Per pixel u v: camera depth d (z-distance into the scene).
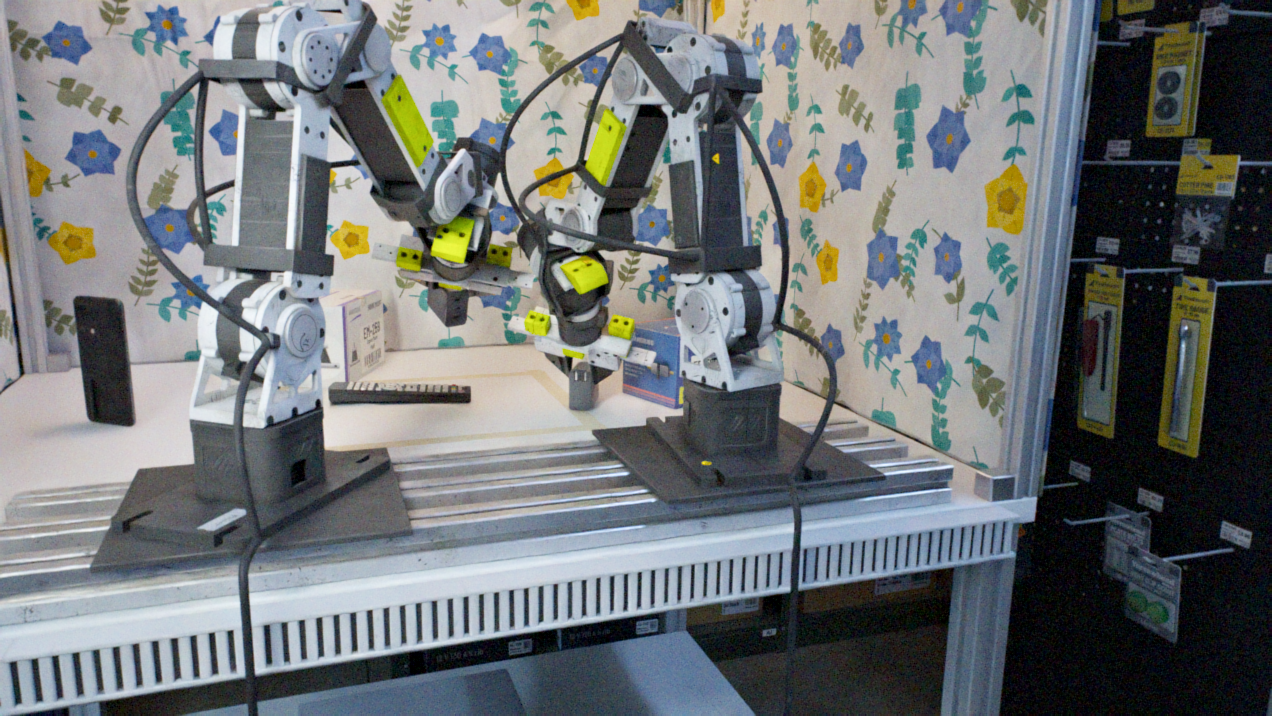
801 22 1.387
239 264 0.782
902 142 1.165
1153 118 1.346
